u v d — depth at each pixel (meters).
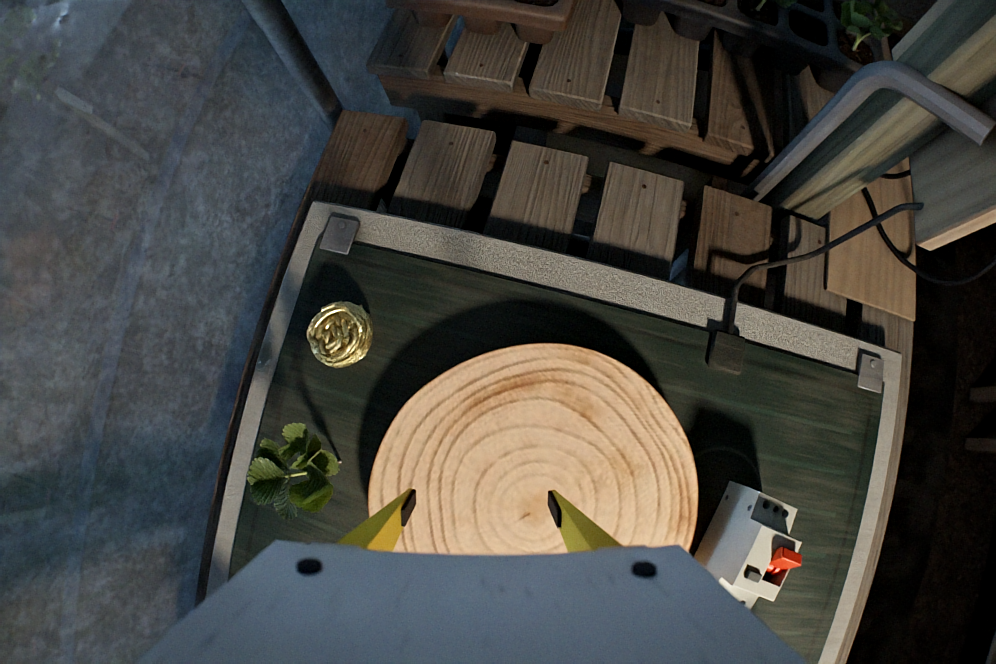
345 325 0.317
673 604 0.076
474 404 0.302
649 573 0.089
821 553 0.295
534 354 0.307
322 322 0.324
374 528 0.146
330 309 0.320
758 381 0.324
